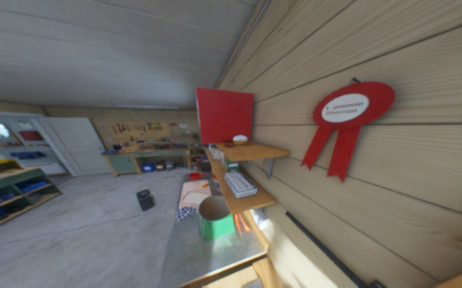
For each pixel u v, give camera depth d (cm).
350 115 19.1
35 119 217.1
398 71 15.2
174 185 230.2
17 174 155.9
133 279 89.5
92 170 279.7
